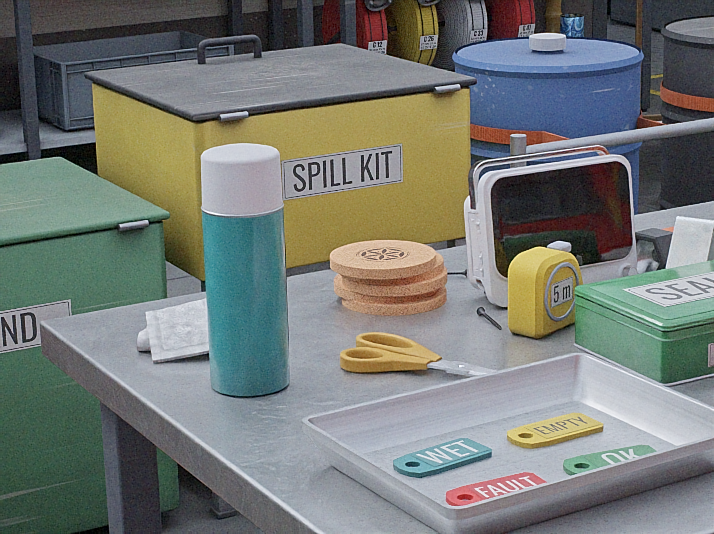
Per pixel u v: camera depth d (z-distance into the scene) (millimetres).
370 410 1331
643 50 6543
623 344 1490
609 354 1510
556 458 1301
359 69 3325
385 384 1474
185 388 1476
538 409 1398
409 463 1292
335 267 1662
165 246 3165
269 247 1424
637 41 5871
